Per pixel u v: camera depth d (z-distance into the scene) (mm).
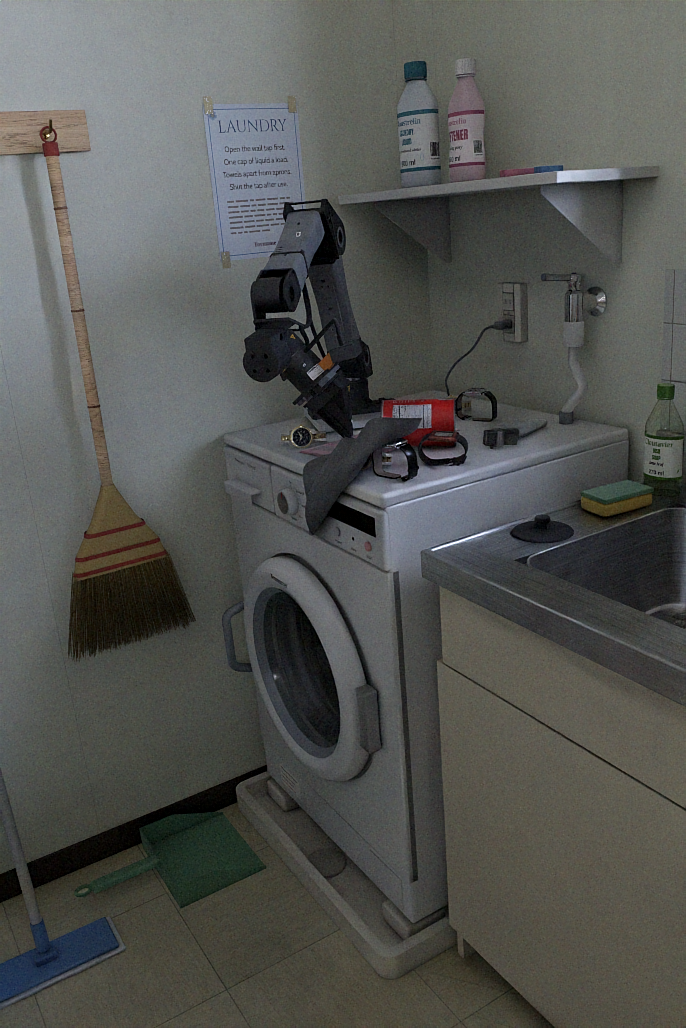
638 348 1584
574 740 1165
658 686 985
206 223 1742
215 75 1682
